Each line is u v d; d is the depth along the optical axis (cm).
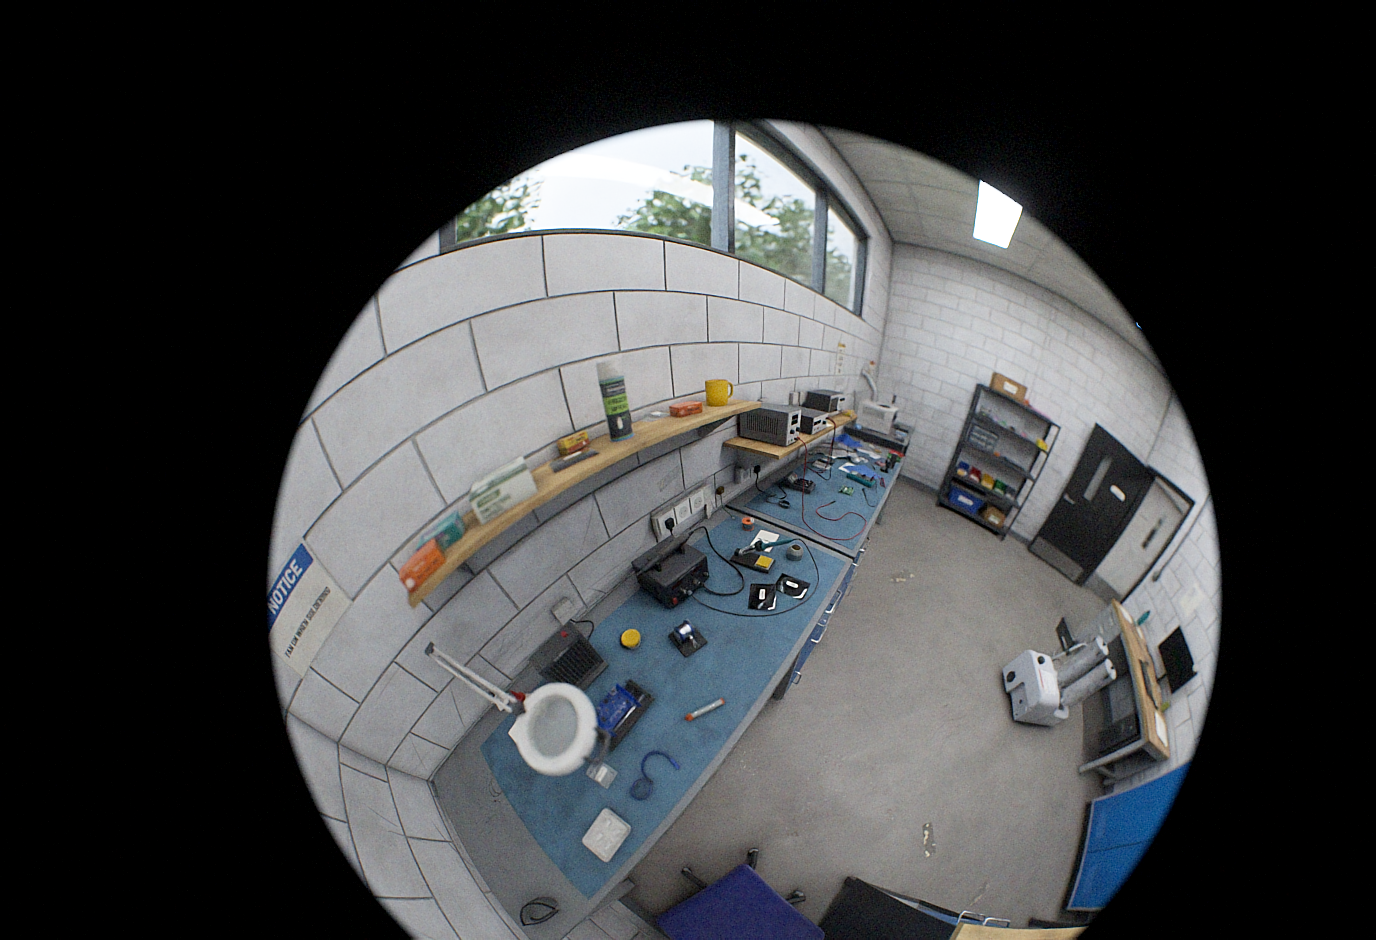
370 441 15.7
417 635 40.4
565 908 32.2
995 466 248.7
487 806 45.8
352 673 21.3
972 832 89.5
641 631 90.6
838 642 180.1
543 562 72.0
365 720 23.8
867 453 203.8
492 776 52.6
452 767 49.9
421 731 42.7
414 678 40.5
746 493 149.8
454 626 50.8
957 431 256.5
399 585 33.3
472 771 51.5
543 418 51.2
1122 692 92.6
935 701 148.5
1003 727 128.9
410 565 27.1
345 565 18.2
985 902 54.8
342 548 16.7
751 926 51.0
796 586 102.8
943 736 132.8
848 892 74.4
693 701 75.5
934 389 239.8
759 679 80.3
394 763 31.3
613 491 83.4
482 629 59.7
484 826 41.3
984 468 261.2
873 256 115.6
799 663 127.0
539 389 45.7
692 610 96.7
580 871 40.8
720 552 116.5
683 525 123.7
